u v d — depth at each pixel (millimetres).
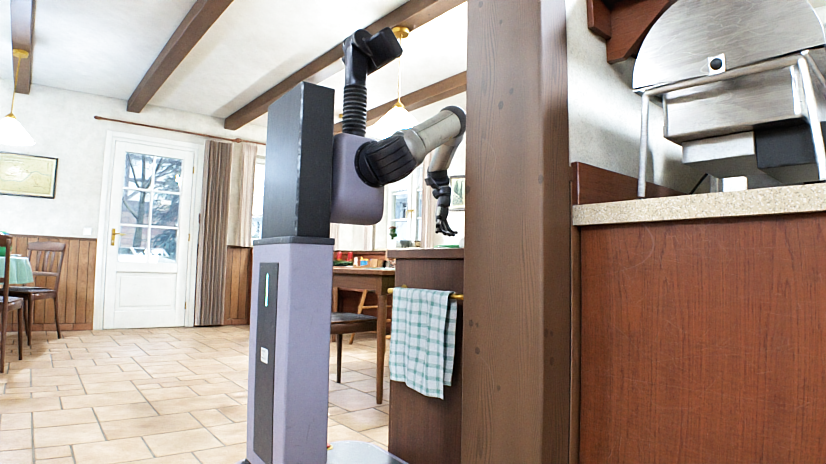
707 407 768
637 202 873
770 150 829
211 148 5733
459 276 1241
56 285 4222
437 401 1269
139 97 4783
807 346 666
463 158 5442
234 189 5997
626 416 875
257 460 1139
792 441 665
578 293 973
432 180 1611
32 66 4203
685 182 1377
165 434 2043
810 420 650
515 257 938
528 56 949
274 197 1195
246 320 5996
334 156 1198
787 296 693
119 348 3985
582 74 1041
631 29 1068
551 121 934
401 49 1281
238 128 5928
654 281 858
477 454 972
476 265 1014
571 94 1008
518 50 970
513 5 987
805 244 680
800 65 717
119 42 3802
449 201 1621
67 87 4791
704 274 793
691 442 781
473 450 981
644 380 856
